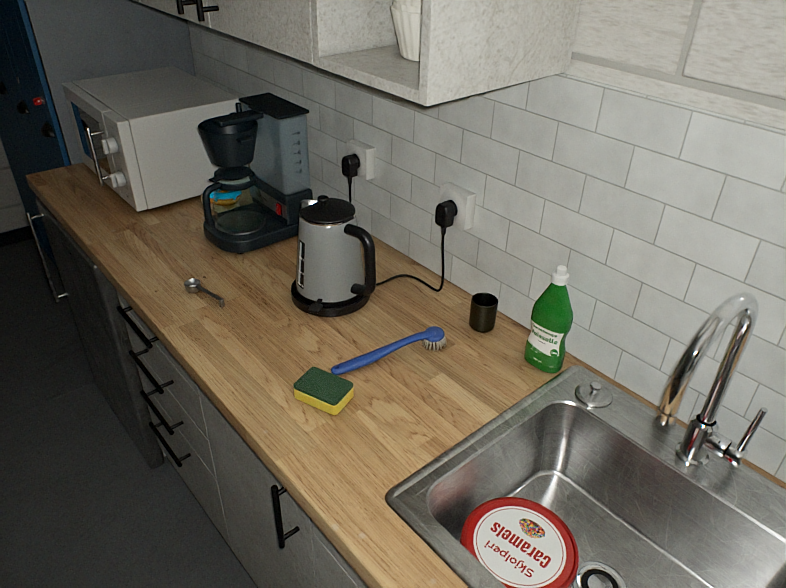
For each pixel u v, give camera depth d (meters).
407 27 0.971
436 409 1.120
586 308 1.186
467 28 0.850
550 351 1.179
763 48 0.815
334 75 1.546
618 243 1.080
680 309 1.032
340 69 0.986
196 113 1.705
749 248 0.911
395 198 1.530
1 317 2.840
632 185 1.021
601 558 1.066
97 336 1.968
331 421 1.090
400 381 1.181
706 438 0.988
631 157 1.005
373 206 1.614
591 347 1.210
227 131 1.541
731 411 1.026
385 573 0.853
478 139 1.249
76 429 2.277
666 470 1.028
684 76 0.906
